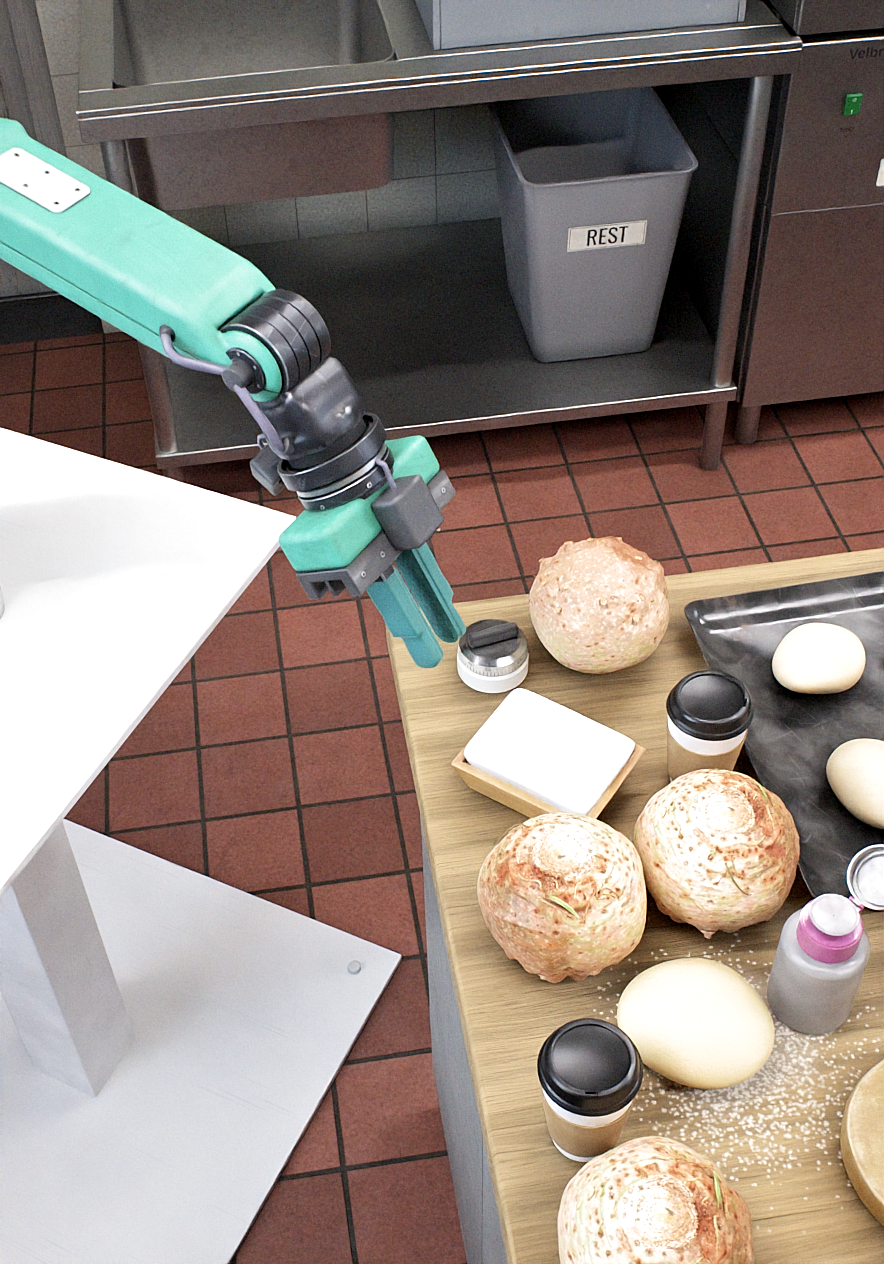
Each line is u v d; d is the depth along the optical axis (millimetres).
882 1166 951
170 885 2226
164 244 891
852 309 2681
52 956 1763
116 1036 1988
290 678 2535
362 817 2321
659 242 2635
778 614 1338
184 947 2148
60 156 929
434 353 2850
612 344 2801
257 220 3151
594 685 1294
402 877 2238
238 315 868
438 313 2946
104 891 2221
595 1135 941
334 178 2406
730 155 2668
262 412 866
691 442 2951
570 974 1068
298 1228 1864
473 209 3209
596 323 2756
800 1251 942
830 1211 960
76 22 2799
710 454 2858
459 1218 1760
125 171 2277
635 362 2809
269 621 2634
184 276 876
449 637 979
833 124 2404
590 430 2988
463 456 2942
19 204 894
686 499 2829
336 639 2597
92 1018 1907
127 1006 2082
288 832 2305
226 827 2315
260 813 2333
